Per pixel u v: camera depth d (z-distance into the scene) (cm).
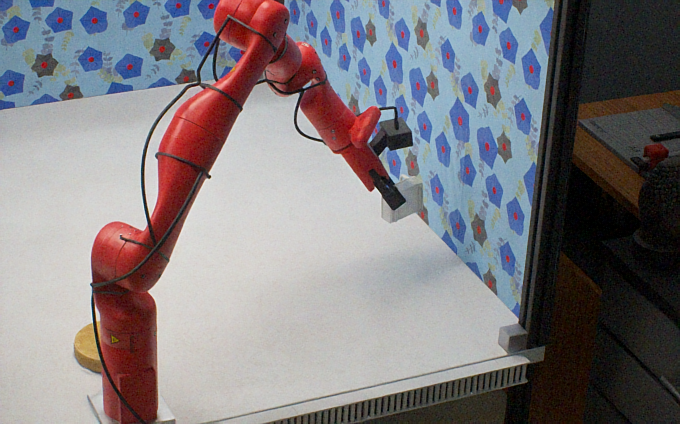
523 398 287.7
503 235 289.5
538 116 270.7
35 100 360.6
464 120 296.5
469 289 297.5
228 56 376.8
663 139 342.4
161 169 242.1
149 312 246.3
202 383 266.2
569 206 371.2
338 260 304.8
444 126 304.7
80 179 329.5
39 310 283.9
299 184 332.0
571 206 371.3
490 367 275.1
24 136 346.3
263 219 317.8
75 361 270.1
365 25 331.3
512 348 278.4
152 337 248.7
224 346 276.5
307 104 282.2
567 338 353.1
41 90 360.1
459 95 296.8
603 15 405.5
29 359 269.9
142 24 363.3
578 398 352.5
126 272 238.5
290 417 259.6
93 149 342.1
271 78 275.0
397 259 306.2
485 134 289.7
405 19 313.0
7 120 353.1
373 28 327.8
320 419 262.7
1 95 356.4
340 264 303.5
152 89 371.3
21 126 350.7
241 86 244.8
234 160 340.4
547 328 279.6
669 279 288.5
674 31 376.7
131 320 244.5
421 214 320.8
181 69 373.1
